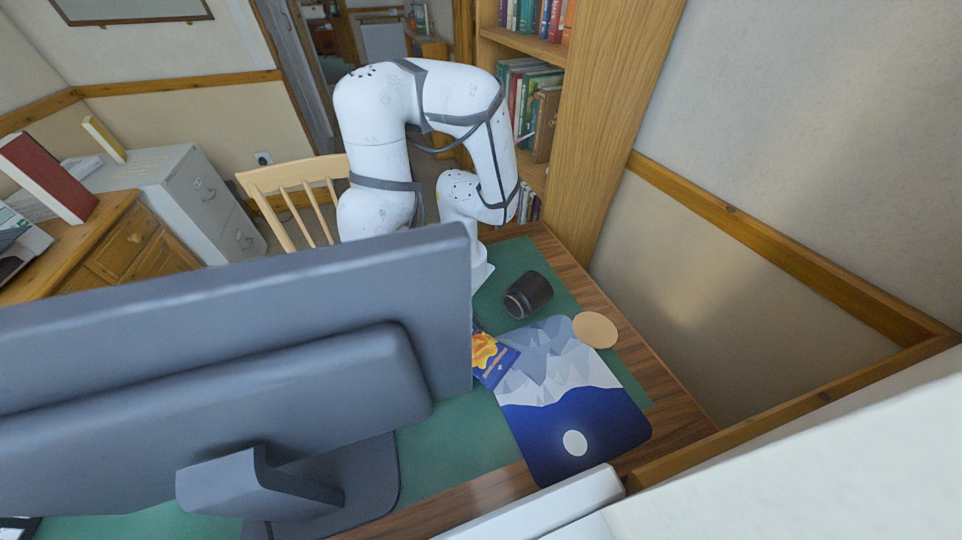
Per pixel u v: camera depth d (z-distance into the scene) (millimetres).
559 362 579
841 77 467
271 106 1878
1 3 1338
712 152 672
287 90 1878
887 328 479
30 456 194
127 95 1649
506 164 424
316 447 351
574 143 783
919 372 171
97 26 1460
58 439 192
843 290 515
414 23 2686
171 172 1311
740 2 562
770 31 532
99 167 1348
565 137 761
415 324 264
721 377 786
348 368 228
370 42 5242
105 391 212
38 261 884
